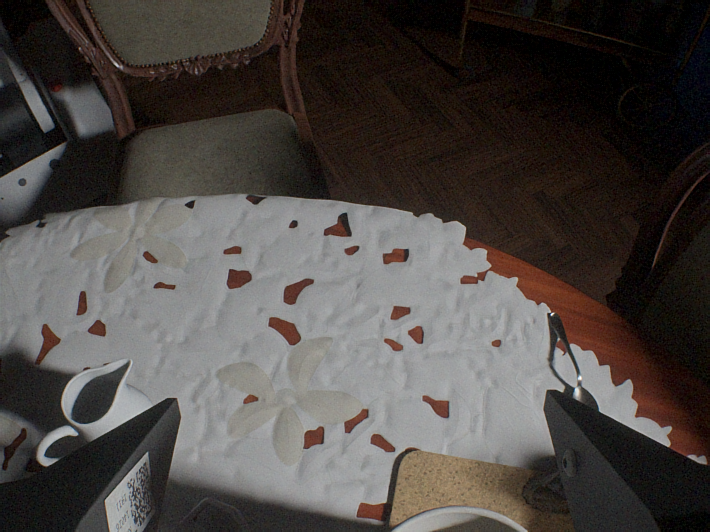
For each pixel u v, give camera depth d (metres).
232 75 2.005
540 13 1.772
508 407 0.578
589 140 1.844
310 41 2.102
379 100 1.930
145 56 1.106
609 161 1.797
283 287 0.650
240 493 0.535
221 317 0.631
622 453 0.101
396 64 2.030
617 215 1.685
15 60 1.317
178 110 1.916
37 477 0.095
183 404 0.580
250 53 1.157
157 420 0.122
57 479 0.095
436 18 2.182
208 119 1.192
